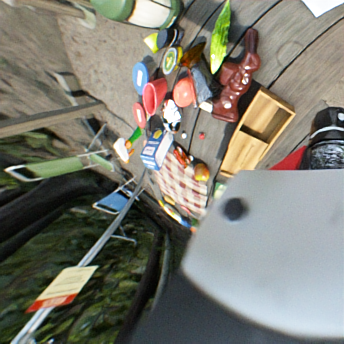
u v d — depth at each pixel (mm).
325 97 1219
